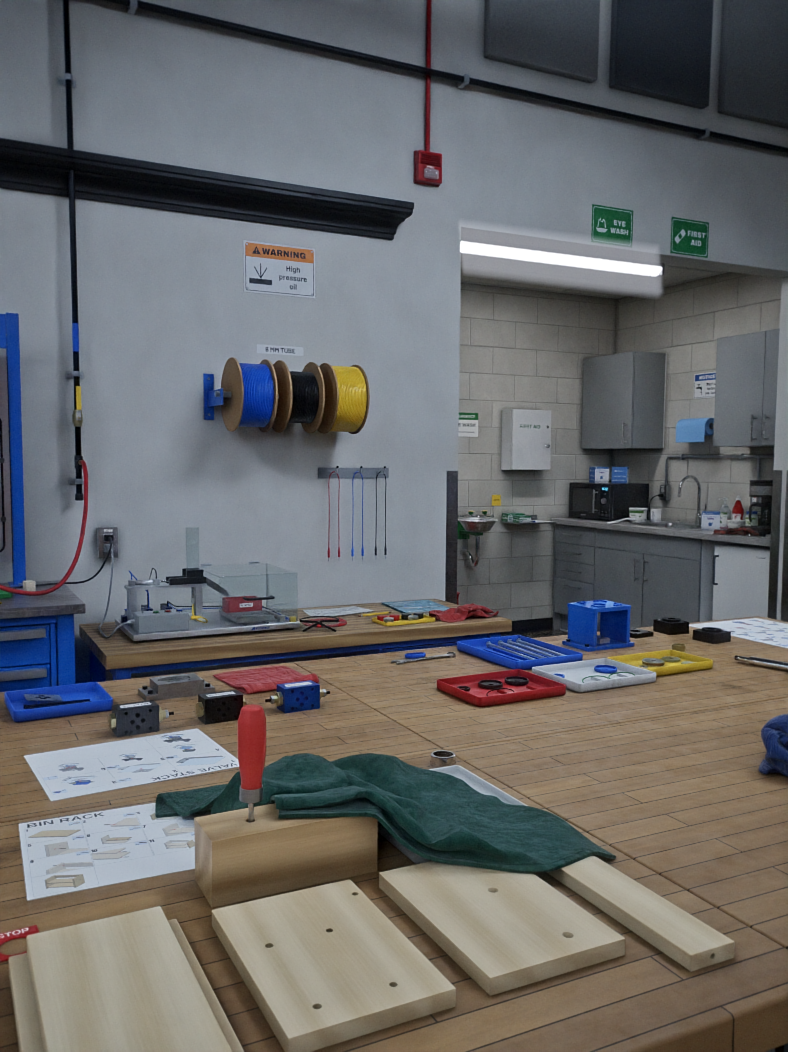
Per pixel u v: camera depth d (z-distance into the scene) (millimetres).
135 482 3452
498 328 6884
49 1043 672
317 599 3824
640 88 4326
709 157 4615
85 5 3257
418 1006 753
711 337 6489
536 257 5639
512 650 2168
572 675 1942
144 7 3291
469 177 4005
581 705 1715
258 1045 719
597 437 7123
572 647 2250
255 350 3625
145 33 3354
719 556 5738
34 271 3242
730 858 1061
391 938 847
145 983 747
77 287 3310
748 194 4753
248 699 1743
